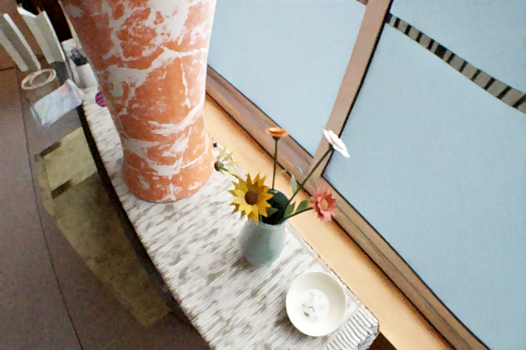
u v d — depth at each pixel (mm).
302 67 565
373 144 469
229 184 616
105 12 240
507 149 268
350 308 474
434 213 411
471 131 299
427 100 340
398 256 528
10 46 756
